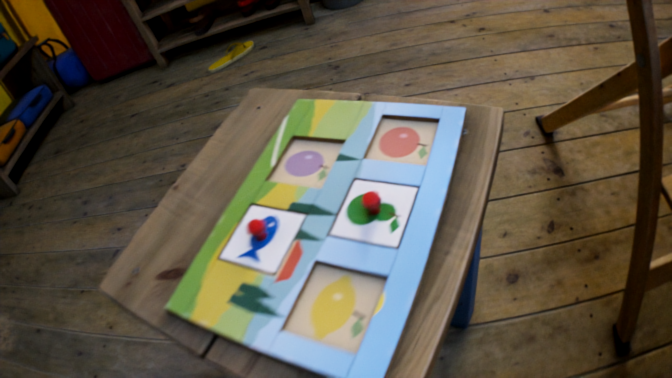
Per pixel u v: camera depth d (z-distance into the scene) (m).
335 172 0.370
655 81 0.333
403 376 0.237
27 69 1.843
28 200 1.522
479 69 1.104
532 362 0.551
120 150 1.485
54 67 2.025
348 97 0.456
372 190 0.341
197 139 1.348
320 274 0.310
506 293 0.658
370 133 0.389
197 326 0.318
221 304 0.314
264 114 0.488
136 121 1.596
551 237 0.689
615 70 0.896
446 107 0.377
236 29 1.889
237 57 1.639
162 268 0.375
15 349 0.963
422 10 1.450
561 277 0.627
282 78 1.418
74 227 1.259
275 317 0.290
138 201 1.225
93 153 1.557
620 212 0.645
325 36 1.535
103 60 1.926
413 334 0.255
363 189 0.345
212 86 1.559
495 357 0.588
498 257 0.718
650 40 0.317
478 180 0.319
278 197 0.373
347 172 0.365
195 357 0.794
